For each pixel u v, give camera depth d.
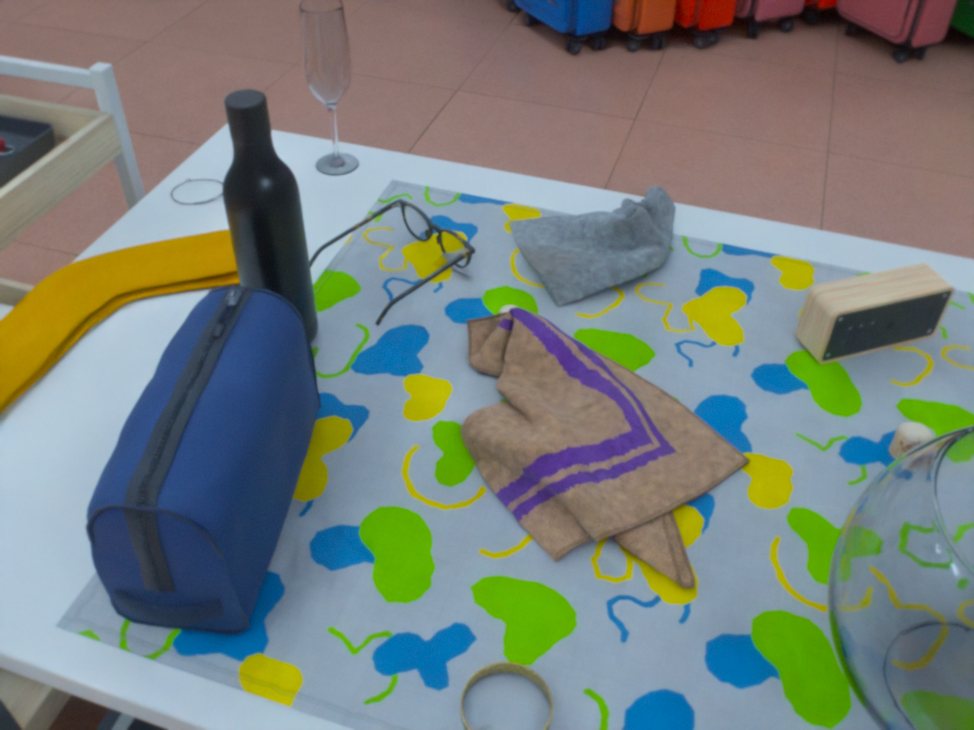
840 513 0.797
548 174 2.650
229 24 3.425
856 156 2.763
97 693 0.671
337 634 0.702
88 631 0.700
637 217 1.025
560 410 0.844
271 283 0.866
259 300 0.762
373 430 0.862
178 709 0.656
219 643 0.695
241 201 0.809
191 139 2.774
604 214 1.072
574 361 0.892
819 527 0.785
